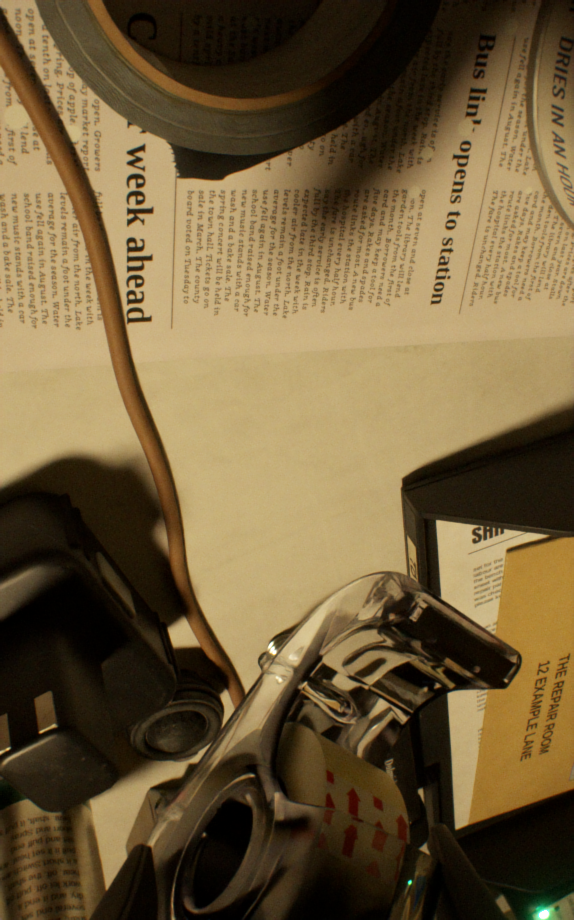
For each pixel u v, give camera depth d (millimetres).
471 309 350
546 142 305
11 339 297
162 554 371
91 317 302
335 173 300
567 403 396
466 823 570
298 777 157
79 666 304
